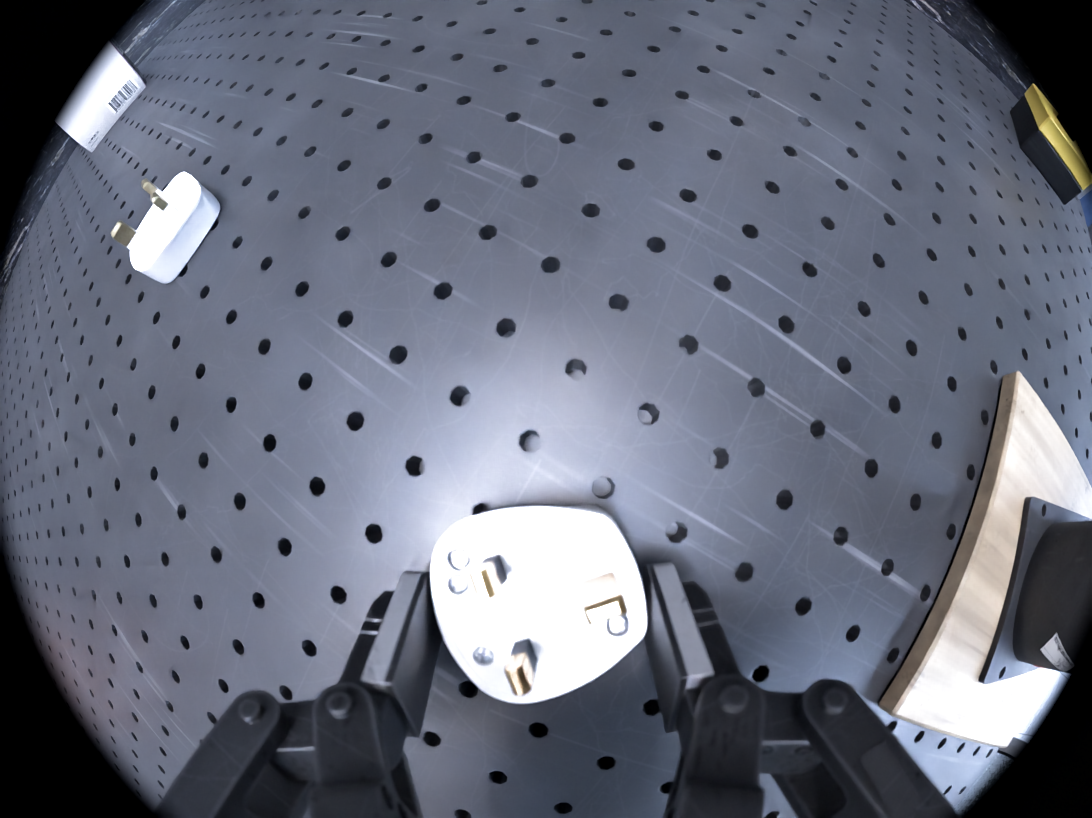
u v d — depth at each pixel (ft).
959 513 0.379
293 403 0.429
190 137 0.534
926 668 0.312
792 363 0.418
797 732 0.181
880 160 0.467
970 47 0.555
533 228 0.454
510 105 0.491
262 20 0.611
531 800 0.344
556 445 0.412
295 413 0.427
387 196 0.471
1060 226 0.453
